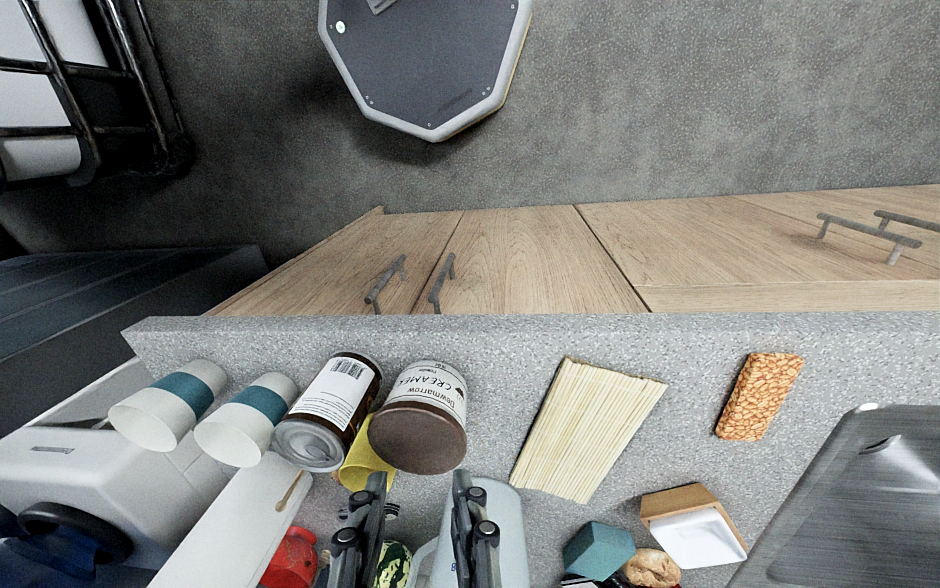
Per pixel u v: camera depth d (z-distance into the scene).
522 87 0.991
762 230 0.664
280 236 1.345
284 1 0.959
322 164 1.179
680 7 0.862
